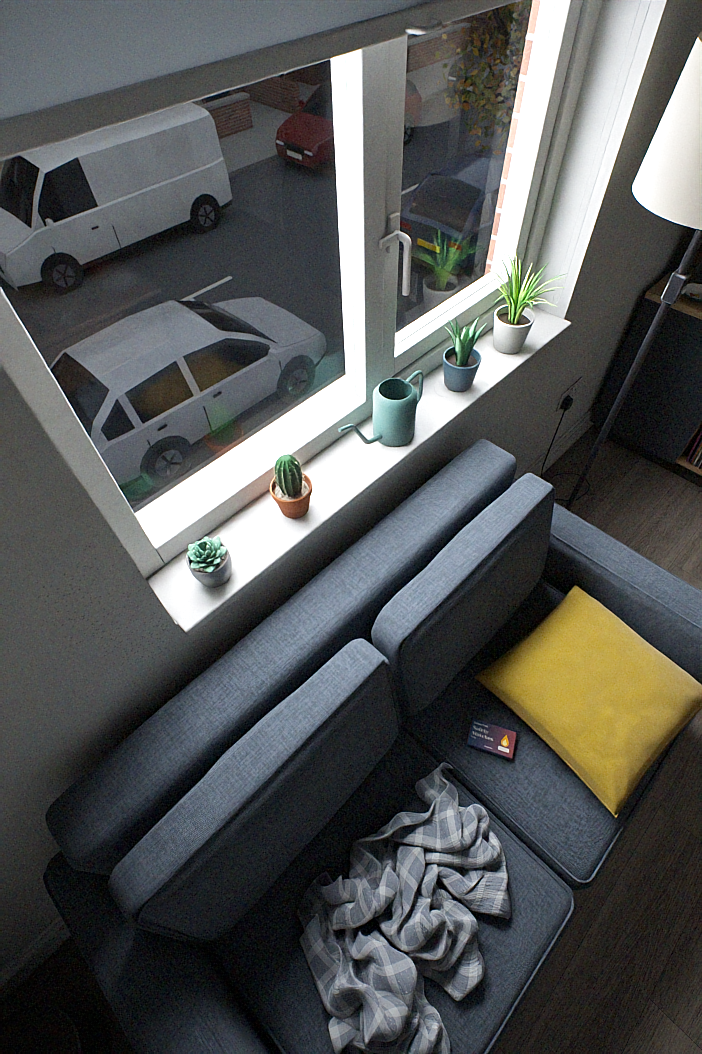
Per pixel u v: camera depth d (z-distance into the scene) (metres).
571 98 1.212
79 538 0.736
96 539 0.759
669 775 1.667
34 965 1.394
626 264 1.721
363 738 1.104
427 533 1.260
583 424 2.461
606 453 2.493
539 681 1.282
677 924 1.446
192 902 0.905
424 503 1.313
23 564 0.693
